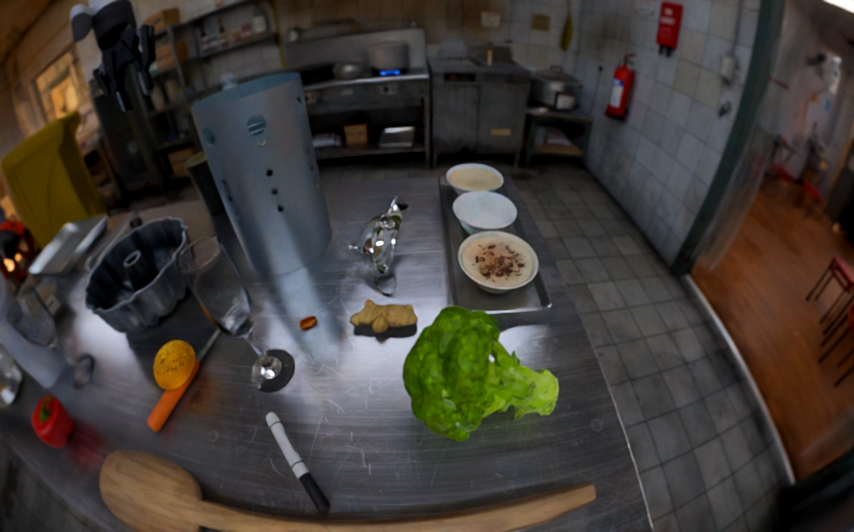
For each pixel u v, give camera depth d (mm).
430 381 261
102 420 281
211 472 271
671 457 847
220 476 269
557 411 334
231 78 2208
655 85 1541
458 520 232
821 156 2397
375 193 717
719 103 1048
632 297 1490
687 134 1352
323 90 2110
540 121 2938
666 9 1181
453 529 225
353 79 2103
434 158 2559
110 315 338
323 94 2131
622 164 2090
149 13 1782
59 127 1125
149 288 373
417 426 333
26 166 975
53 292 409
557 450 298
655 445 903
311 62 2412
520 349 404
